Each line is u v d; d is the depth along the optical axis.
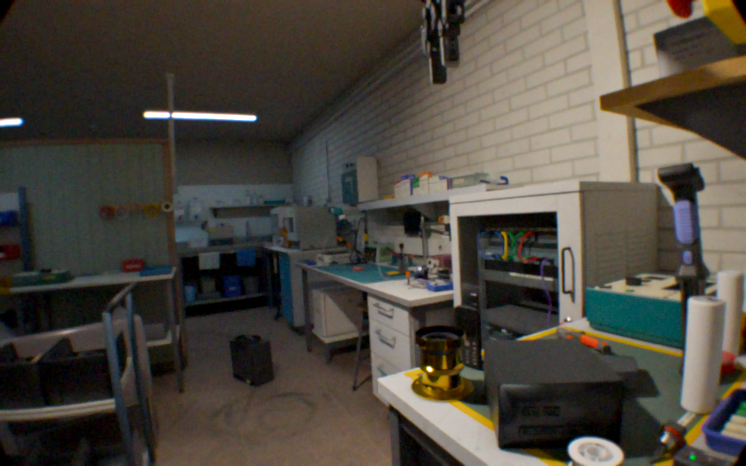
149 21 2.084
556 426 0.417
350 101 3.600
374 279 2.049
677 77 0.318
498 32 1.842
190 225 5.158
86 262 2.633
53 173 2.515
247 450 1.786
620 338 0.761
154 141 2.828
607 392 0.404
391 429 0.646
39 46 2.084
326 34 2.501
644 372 0.586
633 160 1.287
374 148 3.201
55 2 1.672
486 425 0.486
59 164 2.532
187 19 2.127
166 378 2.715
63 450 1.680
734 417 0.374
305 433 1.938
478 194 1.382
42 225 2.486
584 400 0.409
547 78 1.611
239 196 5.456
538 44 1.633
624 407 0.487
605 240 1.072
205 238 4.715
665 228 1.217
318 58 2.882
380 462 1.661
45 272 2.101
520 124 1.781
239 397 2.389
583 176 1.502
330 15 2.255
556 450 0.414
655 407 0.473
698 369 0.433
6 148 2.346
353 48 2.746
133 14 1.979
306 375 2.717
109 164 2.695
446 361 0.578
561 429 0.417
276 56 2.787
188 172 5.135
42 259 2.488
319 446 1.812
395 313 1.670
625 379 0.514
